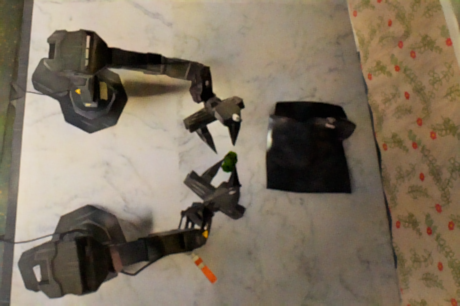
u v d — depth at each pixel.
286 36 1.440
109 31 1.457
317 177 1.252
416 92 1.140
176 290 1.159
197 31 1.451
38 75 1.345
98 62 0.964
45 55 1.427
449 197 0.996
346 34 1.443
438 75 1.055
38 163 1.295
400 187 1.174
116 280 1.171
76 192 1.262
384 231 1.203
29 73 1.404
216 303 1.142
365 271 1.162
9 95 2.273
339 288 1.147
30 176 1.281
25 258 1.147
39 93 1.341
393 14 1.247
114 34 1.453
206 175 1.035
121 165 1.291
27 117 1.349
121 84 1.377
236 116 0.945
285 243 1.197
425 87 1.105
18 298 1.155
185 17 1.471
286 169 1.270
